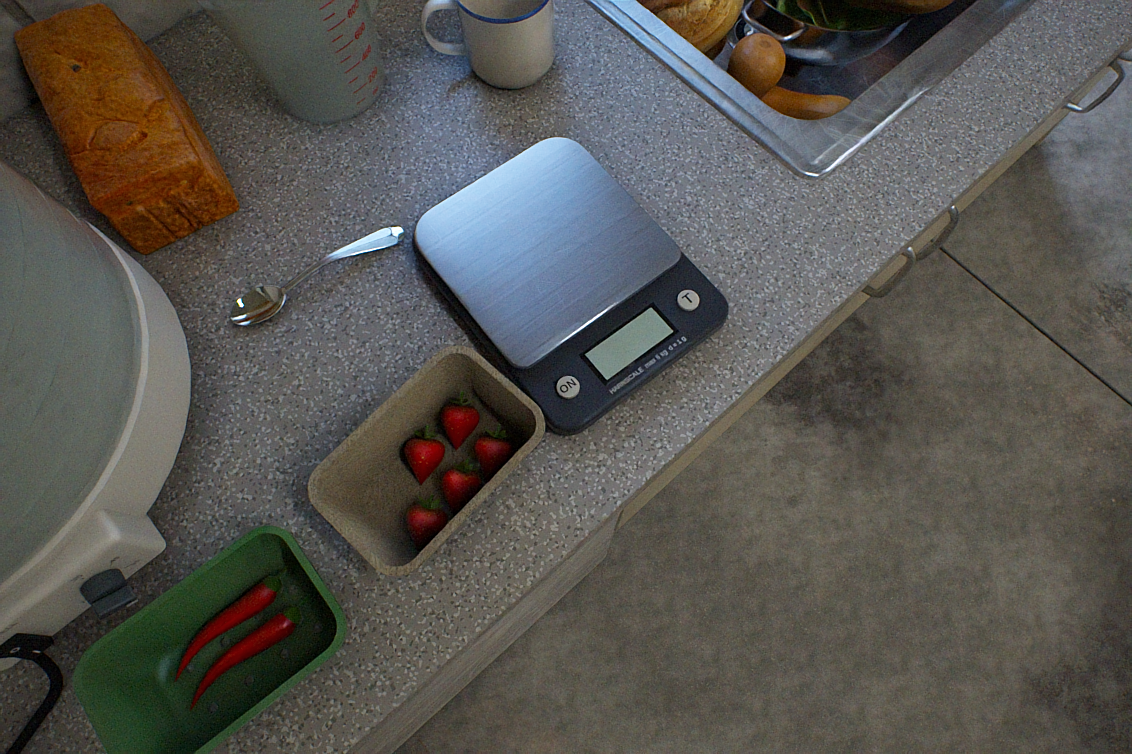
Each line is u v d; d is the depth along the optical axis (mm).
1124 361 1516
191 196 524
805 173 577
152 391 431
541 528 478
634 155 585
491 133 591
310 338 524
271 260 547
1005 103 610
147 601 458
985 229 1629
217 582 425
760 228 562
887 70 840
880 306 1556
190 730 426
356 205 565
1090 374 1505
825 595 1340
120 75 517
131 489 425
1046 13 647
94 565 403
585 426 486
